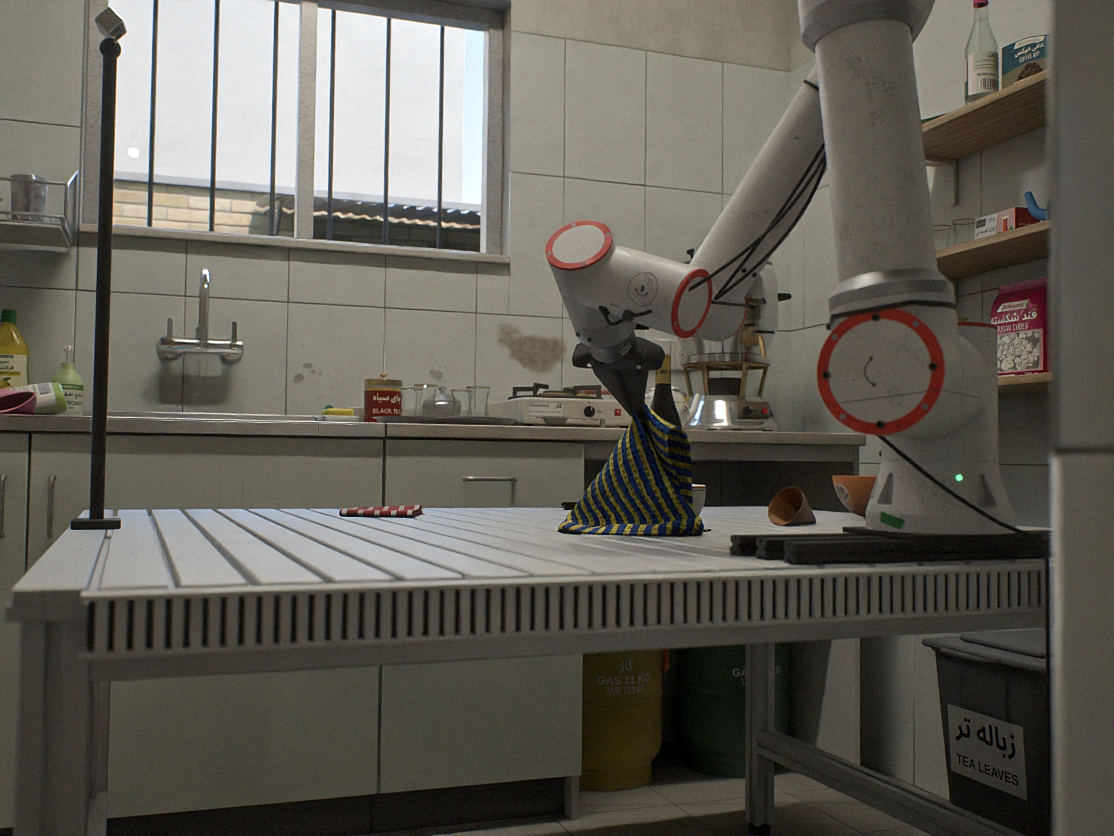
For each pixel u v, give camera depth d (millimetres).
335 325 2880
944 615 1019
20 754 773
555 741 2421
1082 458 483
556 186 3103
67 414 2544
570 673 2438
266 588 809
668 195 3221
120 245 2710
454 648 890
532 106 3089
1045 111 2279
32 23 2662
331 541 1247
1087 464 481
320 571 915
